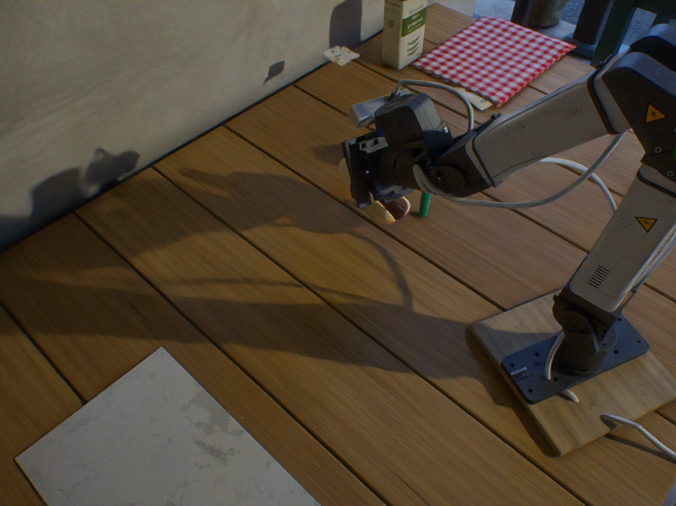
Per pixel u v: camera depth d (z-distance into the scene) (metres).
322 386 0.753
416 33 1.199
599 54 1.902
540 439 0.707
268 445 0.702
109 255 0.898
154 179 1.011
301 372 0.766
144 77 0.949
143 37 0.908
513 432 0.713
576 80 0.534
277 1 1.076
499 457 0.693
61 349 0.789
